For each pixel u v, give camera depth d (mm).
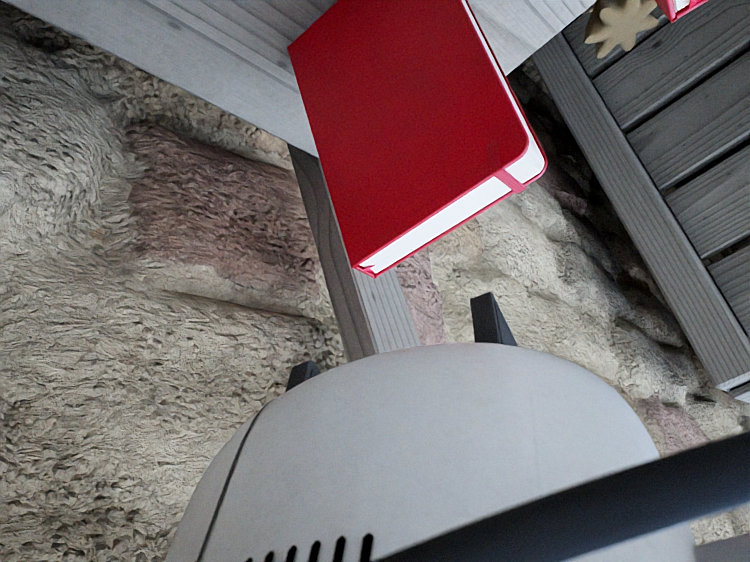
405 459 70
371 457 72
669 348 1330
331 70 313
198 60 332
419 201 261
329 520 66
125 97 445
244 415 361
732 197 995
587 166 1637
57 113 377
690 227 1028
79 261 359
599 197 1610
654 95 1110
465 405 75
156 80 460
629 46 942
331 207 410
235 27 321
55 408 297
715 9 1068
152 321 355
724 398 1415
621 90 1153
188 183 437
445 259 714
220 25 318
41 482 274
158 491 308
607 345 988
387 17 298
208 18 313
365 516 65
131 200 405
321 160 302
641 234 1053
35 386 297
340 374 89
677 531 67
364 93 295
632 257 1444
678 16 198
